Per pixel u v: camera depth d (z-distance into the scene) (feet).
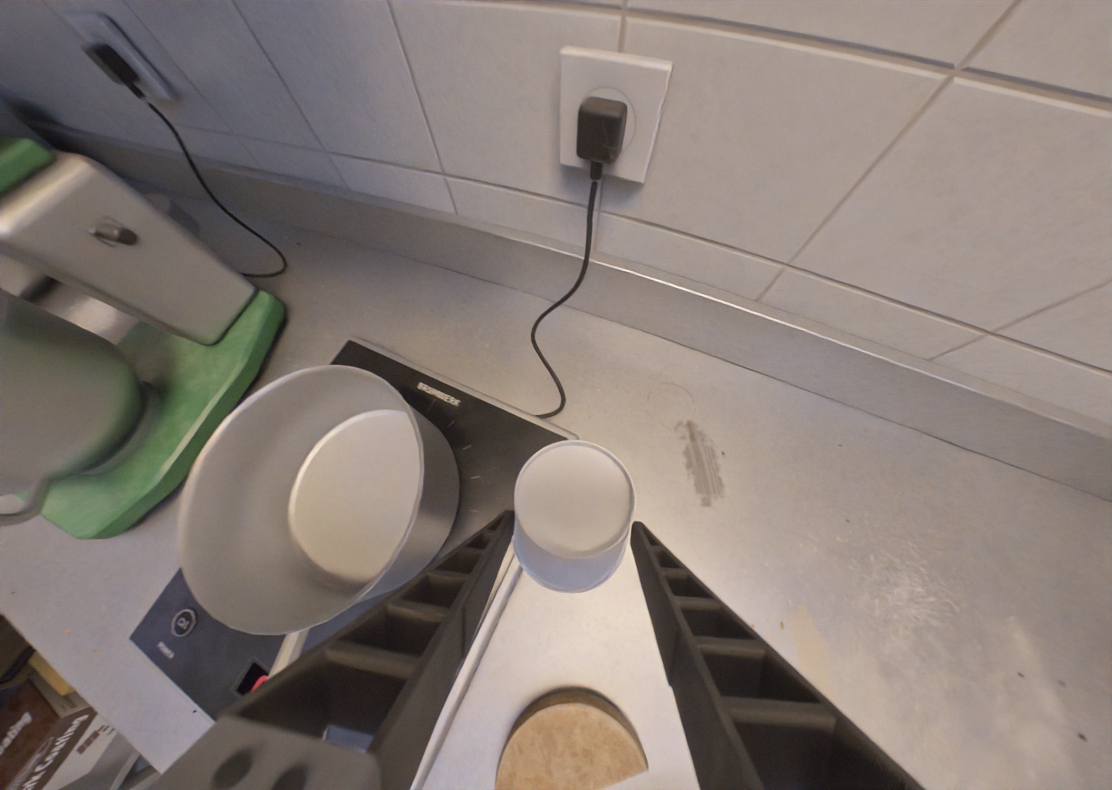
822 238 0.819
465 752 0.865
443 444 0.909
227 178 1.613
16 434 0.775
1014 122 0.496
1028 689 0.863
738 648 0.225
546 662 0.955
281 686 0.174
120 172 2.099
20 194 0.740
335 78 0.950
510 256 1.330
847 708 0.872
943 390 0.983
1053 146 0.497
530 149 0.941
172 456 1.114
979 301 0.769
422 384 1.109
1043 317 0.729
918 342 0.951
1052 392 0.884
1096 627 0.916
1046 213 0.573
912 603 0.973
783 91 0.600
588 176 0.950
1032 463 1.078
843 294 0.930
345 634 0.215
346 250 1.702
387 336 1.457
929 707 0.861
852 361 1.053
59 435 0.857
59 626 1.000
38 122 1.960
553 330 1.441
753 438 1.221
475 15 0.683
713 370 1.343
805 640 0.949
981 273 0.714
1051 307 0.703
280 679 0.174
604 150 0.748
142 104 1.417
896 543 1.049
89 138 1.813
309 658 0.191
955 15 0.433
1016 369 0.876
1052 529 1.041
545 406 1.299
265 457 0.844
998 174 0.559
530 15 0.649
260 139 1.339
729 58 0.590
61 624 1.003
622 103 0.682
